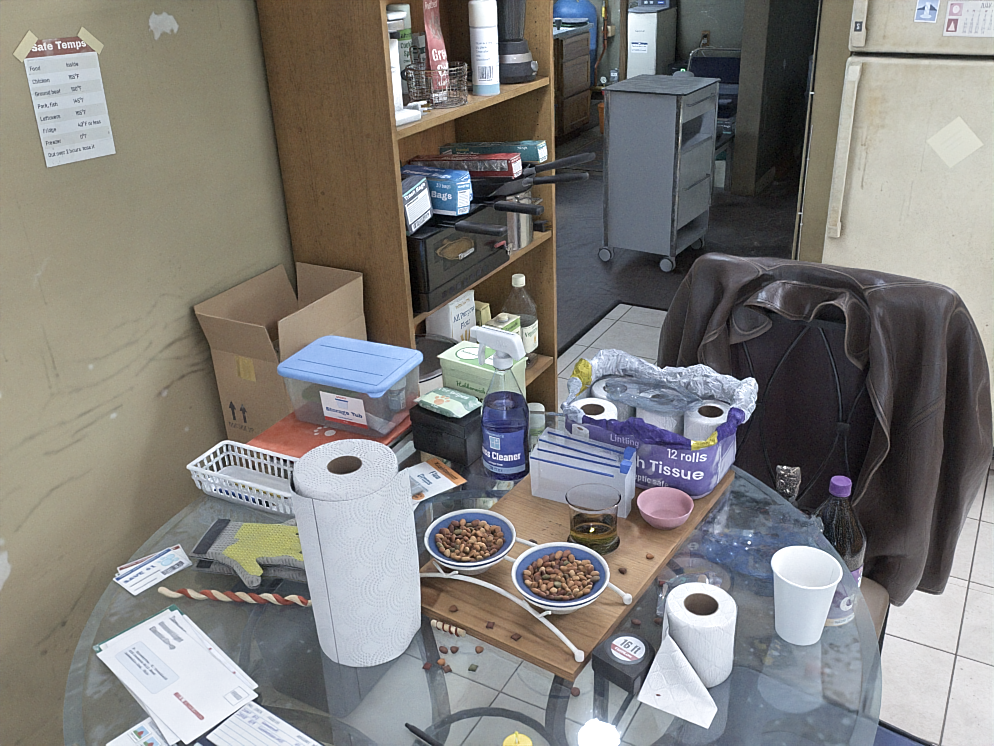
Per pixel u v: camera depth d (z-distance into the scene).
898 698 2.116
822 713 1.195
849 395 1.820
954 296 1.600
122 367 1.765
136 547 1.881
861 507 1.798
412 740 2.069
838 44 3.041
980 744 1.992
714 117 4.598
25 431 1.611
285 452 1.664
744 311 1.807
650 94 4.300
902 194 2.661
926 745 1.146
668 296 4.342
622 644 1.211
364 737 1.366
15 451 1.601
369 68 1.798
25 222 1.537
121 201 1.693
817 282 1.721
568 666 1.211
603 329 4.035
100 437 1.752
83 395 1.701
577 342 3.926
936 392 1.620
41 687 1.743
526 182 2.327
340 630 1.223
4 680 1.670
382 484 1.147
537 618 1.295
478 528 1.392
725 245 4.949
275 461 1.649
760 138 5.636
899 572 1.759
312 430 1.732
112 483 1.797
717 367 1.826
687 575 1.363
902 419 1.697
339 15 1.783
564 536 1.462
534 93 2.414
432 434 1.700
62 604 1.749
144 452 1.852
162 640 1.303
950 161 2.563
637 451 1.535
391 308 2.025
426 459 2.246
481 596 1.342
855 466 1.895
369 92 1.821
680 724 1.198
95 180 1.637
